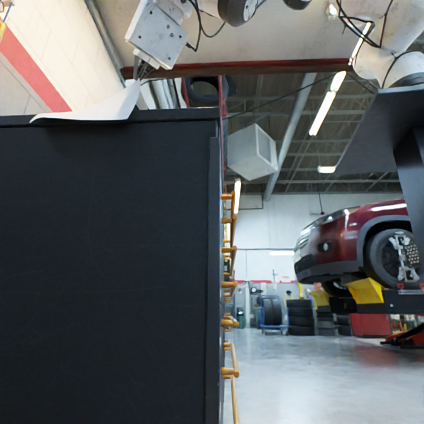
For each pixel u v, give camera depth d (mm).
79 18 1586
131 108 564
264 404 1608
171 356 403
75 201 503
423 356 3319
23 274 461
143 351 407
